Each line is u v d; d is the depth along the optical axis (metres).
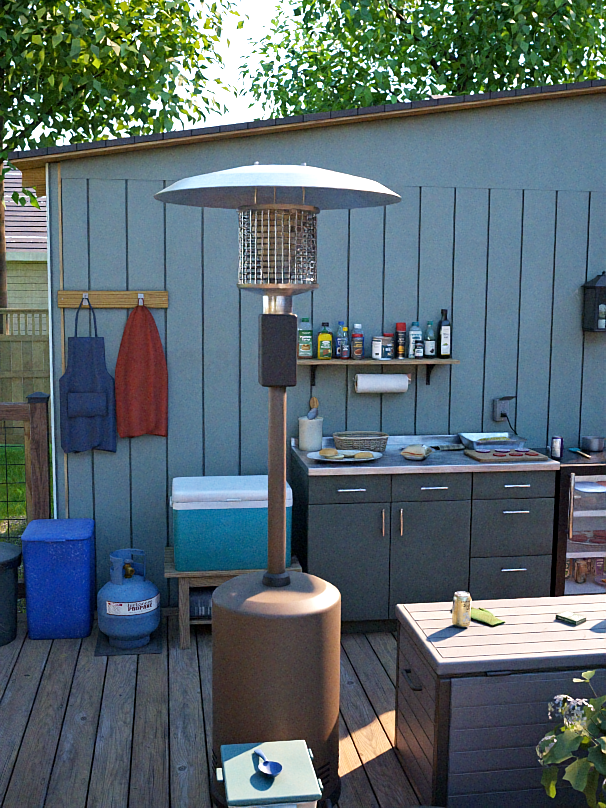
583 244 5.223
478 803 3.050
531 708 3.035
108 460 4.978
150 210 4.848
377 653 4.503
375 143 4.979
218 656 3.084
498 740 3.032
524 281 5.199
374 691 4.075
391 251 5.065
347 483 4.563
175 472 5.040
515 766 3.053
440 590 4.706
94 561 4.919
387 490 4.598
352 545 4.606
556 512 4.813
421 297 5.122
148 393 4.901
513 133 5.084
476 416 5.256
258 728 3.010
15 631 4.640
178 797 3.205
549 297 5.232
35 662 4.350
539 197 5.151
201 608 4.584
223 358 5.002
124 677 4.197
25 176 4.877
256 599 3.027
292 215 2.938
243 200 3.338
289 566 4.573
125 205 4.828
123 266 4.863
